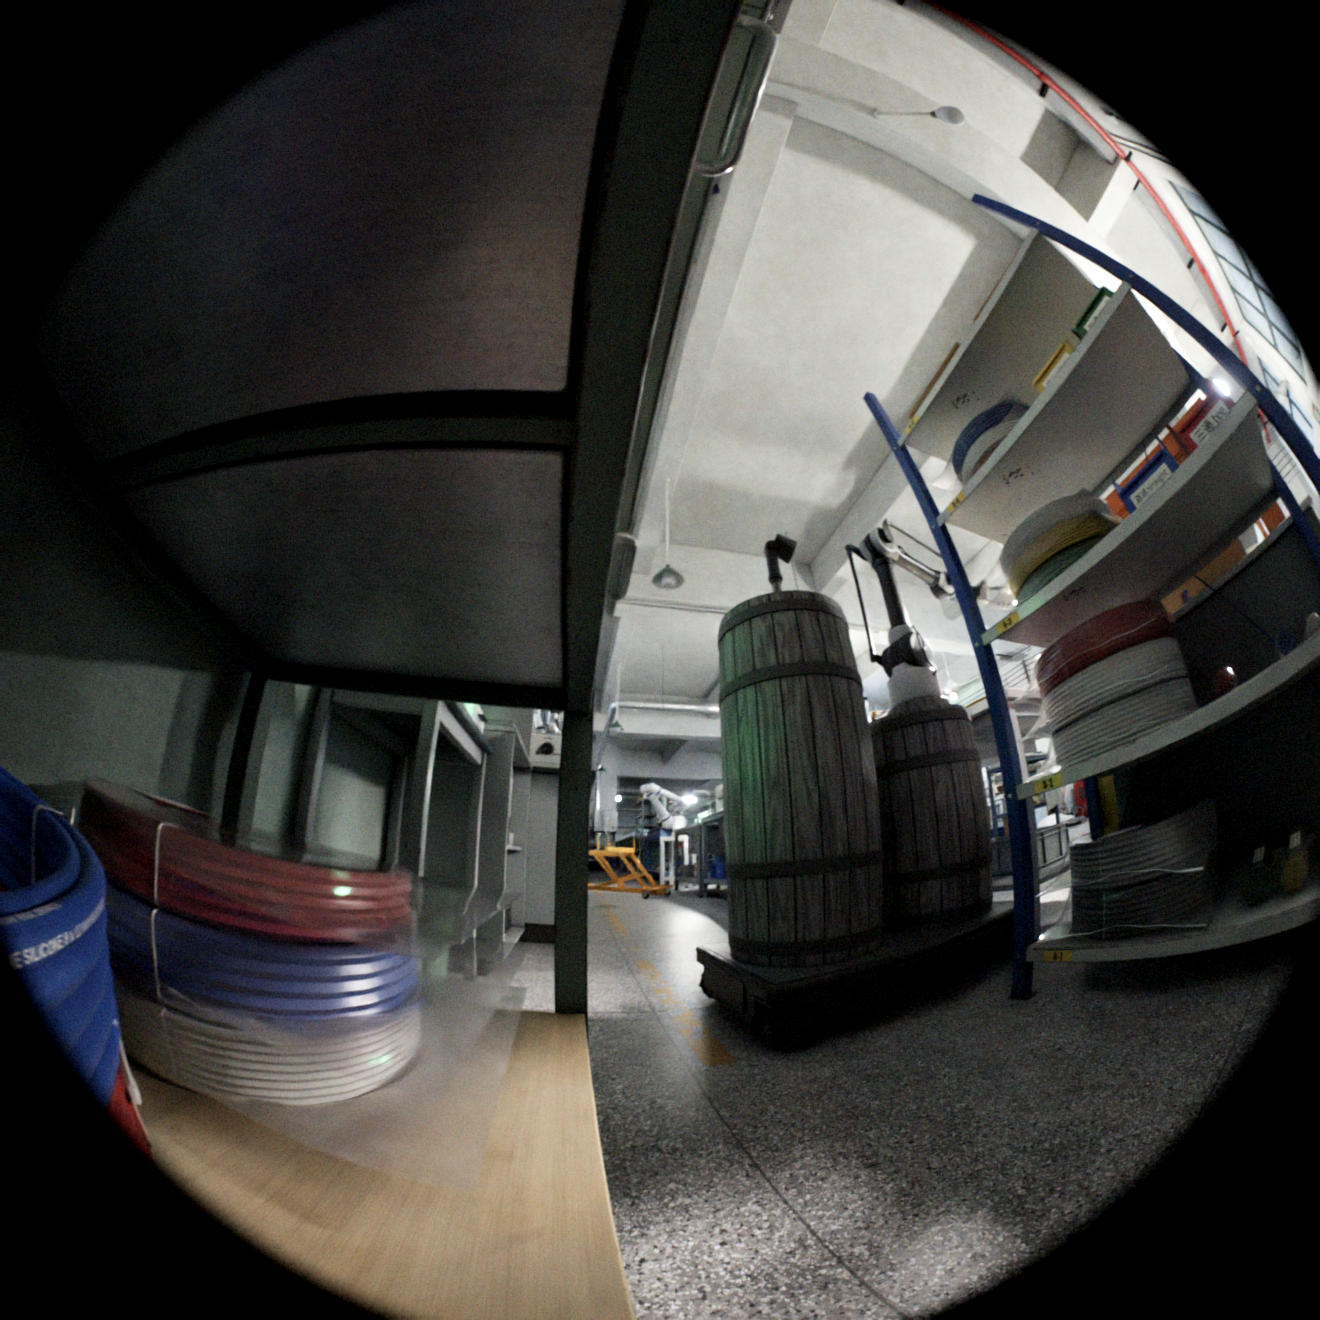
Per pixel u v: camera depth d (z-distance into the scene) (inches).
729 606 200.25
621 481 9.00
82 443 4.04
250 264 3.31
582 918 18.39
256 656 18.68
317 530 10.87
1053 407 23.09
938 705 40.17
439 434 8.26
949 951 26.53
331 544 11.56
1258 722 10.67
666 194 3.66
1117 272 9.73
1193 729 11.84
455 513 11.00
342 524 10.81
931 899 32.56
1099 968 16.74
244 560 11.53
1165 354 12.34
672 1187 8.81
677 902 138.01
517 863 66.41
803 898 30.04
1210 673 16.96
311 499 9.66
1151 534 17.26
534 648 18.47
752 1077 19.30
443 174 3.31
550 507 11.06
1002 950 27.10
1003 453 28.36
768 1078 18.88
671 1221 6.51
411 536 11.69
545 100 2.40
